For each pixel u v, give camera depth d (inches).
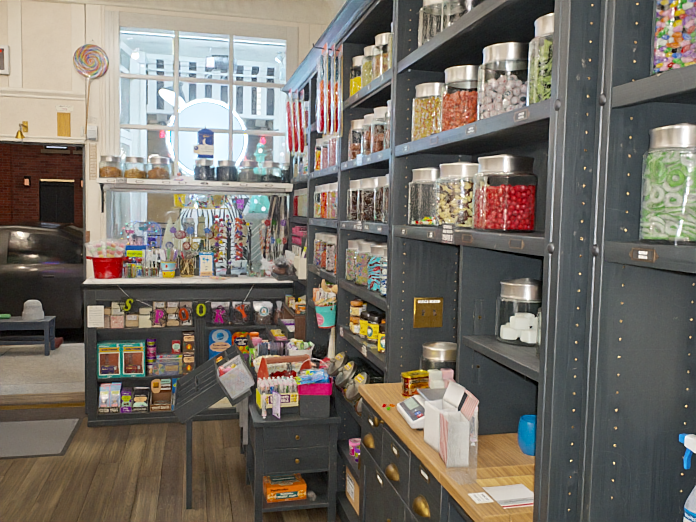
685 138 43.79
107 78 186.90
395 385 96.81
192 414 133.19
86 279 192.13
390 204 97.54
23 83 183.90
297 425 127.58
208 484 147.54
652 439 52.28
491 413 75.80
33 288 307.53
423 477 70.59
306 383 127.60
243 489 145.28
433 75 96.14
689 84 41.33
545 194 77.93
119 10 186.65
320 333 170.18
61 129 186.81
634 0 48.88
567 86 51.37
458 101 77.94
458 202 78.69
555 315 52.80
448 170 79.58
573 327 53.16
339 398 131.78
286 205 201.81
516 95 67.23
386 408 84.51
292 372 150.58
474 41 78.96
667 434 52.58
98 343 184.95
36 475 150.54
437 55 86.31
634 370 51.38
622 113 49.37
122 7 186.78
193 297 188.48
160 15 189.34
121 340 189.77
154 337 195.29
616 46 48.82
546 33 57.56
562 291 52.67
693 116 50.85
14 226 311.36
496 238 63.49
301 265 170.89
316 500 131.59
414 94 95.68
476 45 80.80
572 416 53.78
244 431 136.70
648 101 45.85
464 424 65.83
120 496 140.50
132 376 187.08
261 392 128.94
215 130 195.56
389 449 83.07
